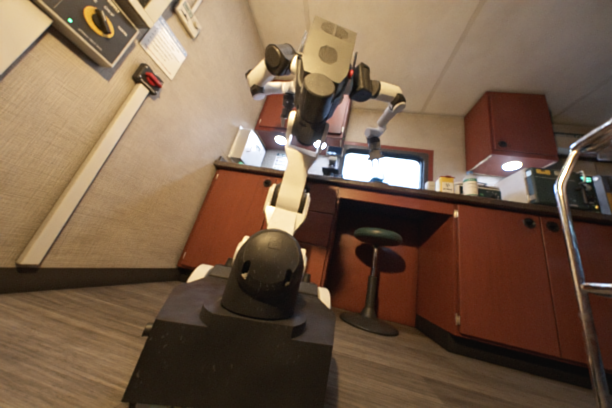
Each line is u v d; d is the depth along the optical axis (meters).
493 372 0.833
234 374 0.286
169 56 0.960
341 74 0.758
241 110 1.613
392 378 0.594
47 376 0.340
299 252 0.368
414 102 1.976
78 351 0.418
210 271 0.777
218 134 1.395
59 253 0.701
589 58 1.366
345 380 0.528
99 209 0.794
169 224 1.126
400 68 1.691
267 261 0.334
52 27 0.602
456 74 1.643
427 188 1.231
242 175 1.371
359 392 0.488
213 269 0.748
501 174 1.732
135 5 0.715
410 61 1.621
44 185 0.640
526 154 1.486
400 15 1.355
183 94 1.074
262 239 0.357
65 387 0.327
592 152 0.501
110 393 0.334
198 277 0.710
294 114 0.767
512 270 1.003
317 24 0.765
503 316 0.942
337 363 0.614
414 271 1.510
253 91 1.065
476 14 1.270
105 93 0.751
